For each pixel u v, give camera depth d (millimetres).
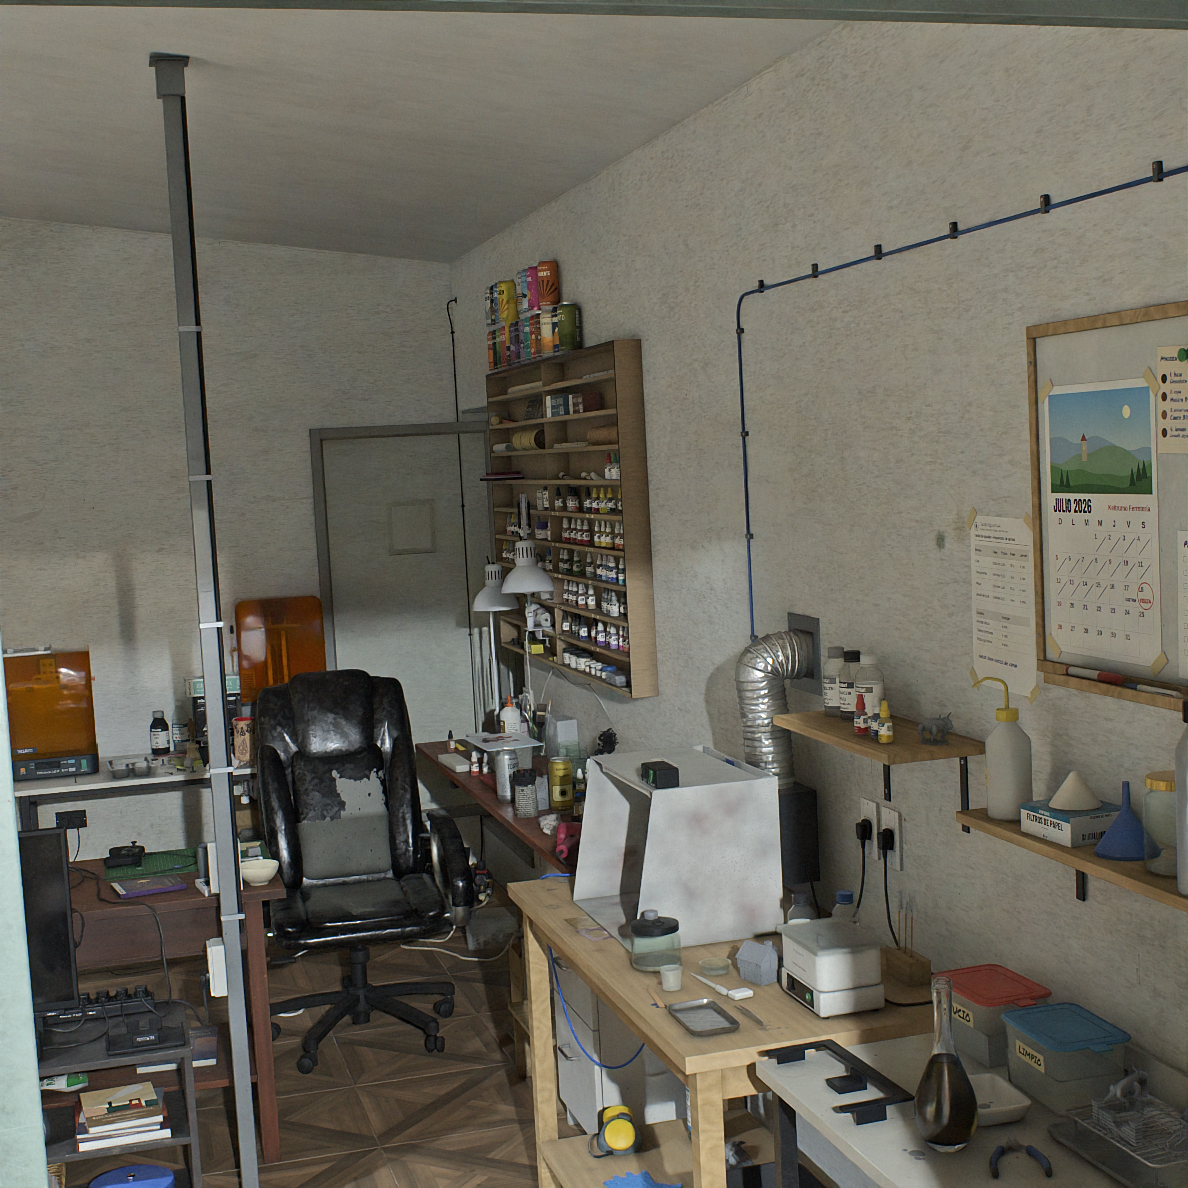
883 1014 3000
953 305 2994
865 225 3304
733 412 4061
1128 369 2481
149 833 6851
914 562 3213
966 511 3005
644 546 4733
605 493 5027
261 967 4420
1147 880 2289
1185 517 2377
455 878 5152
